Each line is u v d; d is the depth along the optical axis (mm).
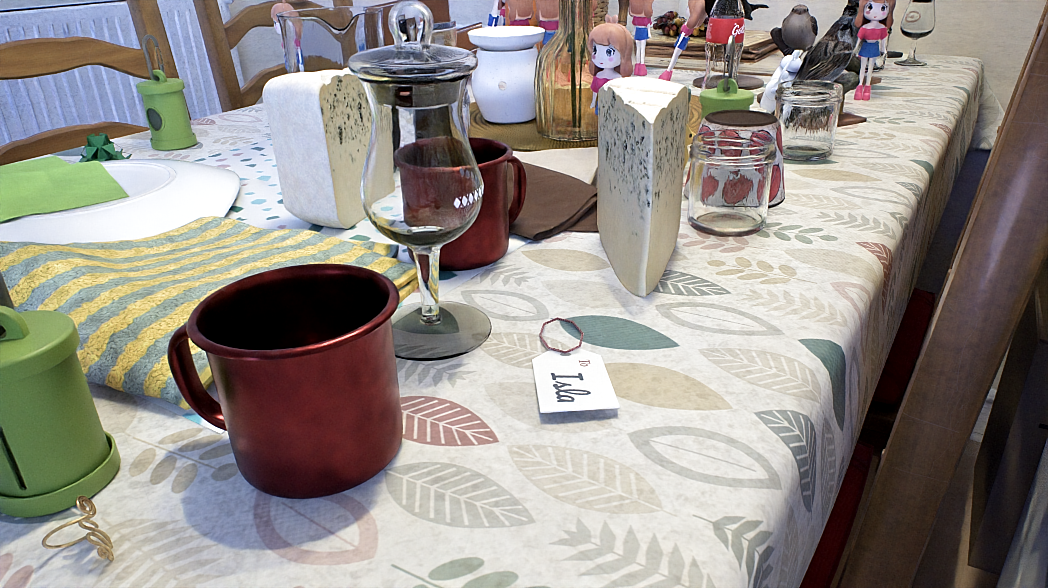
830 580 681
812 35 977
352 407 316
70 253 469
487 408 390
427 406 393
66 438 321
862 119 908
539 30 936
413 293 516
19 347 304
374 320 310
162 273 476
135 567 296
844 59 875
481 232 535
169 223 618
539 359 429
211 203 658
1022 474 1172
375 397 326
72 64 1098
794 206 649
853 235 582
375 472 339
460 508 321
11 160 1045
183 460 358
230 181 711
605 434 366
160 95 868
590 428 371
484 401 396
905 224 629
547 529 306
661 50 1378
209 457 360
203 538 310
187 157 864
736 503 319
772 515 321
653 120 450
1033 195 351
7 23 1708
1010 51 1314
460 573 285
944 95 1030
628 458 348
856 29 1077
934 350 404
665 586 274
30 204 637
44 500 321
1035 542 811
